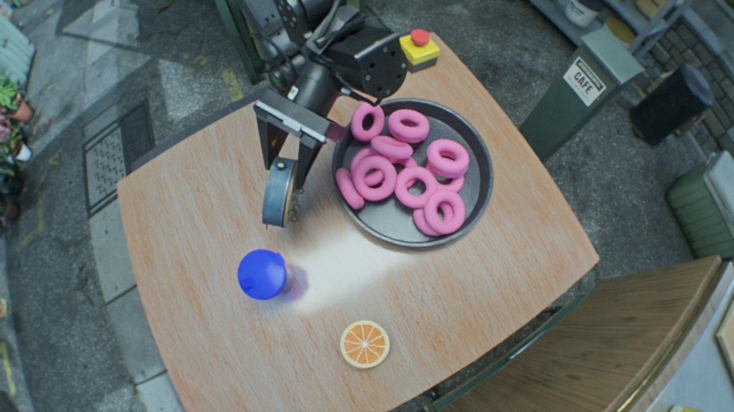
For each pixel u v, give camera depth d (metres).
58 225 1.280
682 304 0.392
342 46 0.286
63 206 1.318
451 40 1.693
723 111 1.457
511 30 1.762
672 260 1.303
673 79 1.171
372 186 0.562
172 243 0.521
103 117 1.510
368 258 0.525
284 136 0.415
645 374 0.341
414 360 0.475
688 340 0.334
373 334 0.454
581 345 0.565
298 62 0.481
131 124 1.491
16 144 1.276
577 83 0.576
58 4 2.081
